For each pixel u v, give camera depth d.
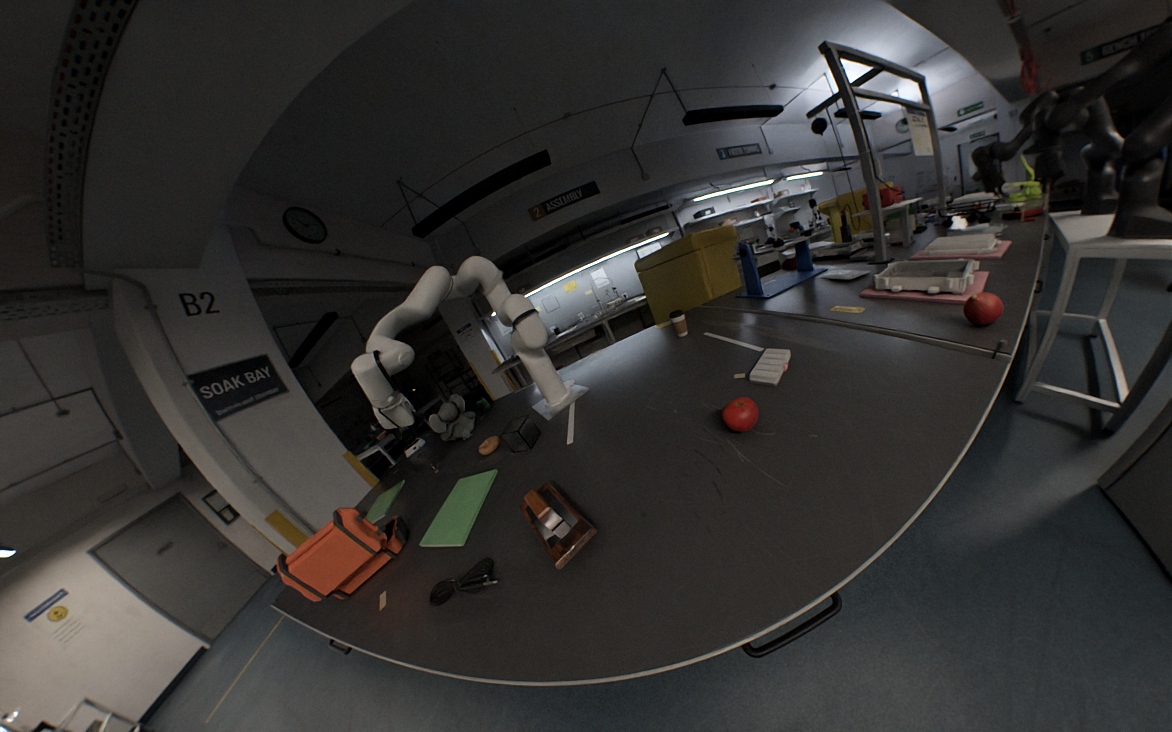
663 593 0.173
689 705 0.266
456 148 1.293
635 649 0.129
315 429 0.648
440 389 6.424
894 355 0.242
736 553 0.177
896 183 3.036
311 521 0.464
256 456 0.359
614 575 0.212
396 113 0.713
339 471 0.689
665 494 0.296
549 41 0.688
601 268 3.074
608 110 1.544
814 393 0.303
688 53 0.939
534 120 1.384
